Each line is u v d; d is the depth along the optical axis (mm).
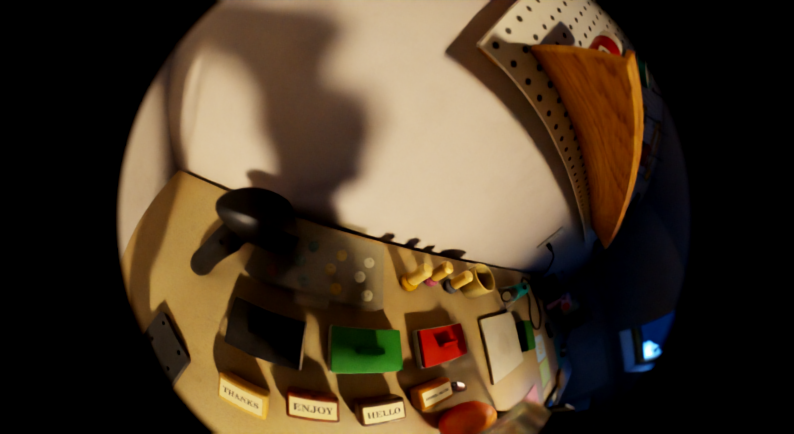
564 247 497
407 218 276
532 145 182
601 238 271
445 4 59
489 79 123
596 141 88
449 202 257
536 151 189
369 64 111
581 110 77
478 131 172
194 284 70
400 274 265
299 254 179
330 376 113
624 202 85
